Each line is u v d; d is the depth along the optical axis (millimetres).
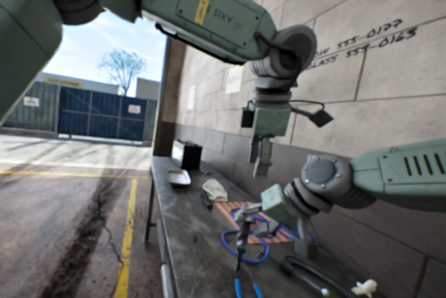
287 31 212
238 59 244
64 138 5944
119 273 1218
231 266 433
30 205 1871
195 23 207
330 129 592
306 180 277
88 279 1146
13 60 154
